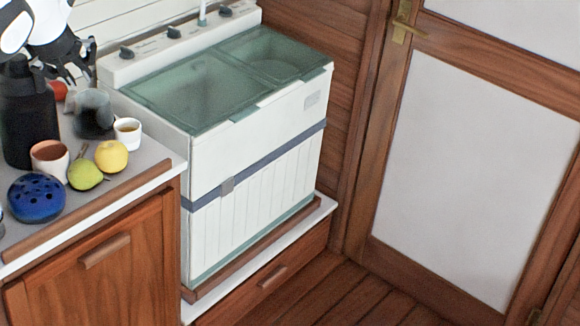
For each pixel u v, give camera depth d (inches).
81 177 60.06
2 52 42.76
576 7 68.61
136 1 78.18
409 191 93.15
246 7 88.01
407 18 80.90
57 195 57.73
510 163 81.23
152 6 80.46
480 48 76.80
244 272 88.31
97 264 63.44
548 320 86.55
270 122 79.64
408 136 89.17
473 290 93.56
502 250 87.51
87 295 64.41
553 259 82.74
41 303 59.87
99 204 59.38
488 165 83.30
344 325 96.67
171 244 71.11
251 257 89.62
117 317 69.93
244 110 73.63
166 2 81.93
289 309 98.25
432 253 95.41
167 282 73.89
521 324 90.26
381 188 96.07
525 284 87.02
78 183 60.26
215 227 80.86
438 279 96.38
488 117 80.42
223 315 87.95
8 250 53.84
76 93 69.99
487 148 82.35
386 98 88.24
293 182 91.12
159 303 74.98
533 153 78.73
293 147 86.44
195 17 87.11
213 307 85.28
